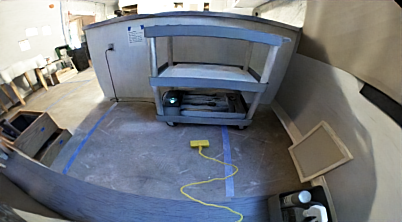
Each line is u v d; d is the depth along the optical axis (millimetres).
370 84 252
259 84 588
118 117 987
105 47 850
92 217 345
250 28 721
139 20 693
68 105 1123
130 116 1004
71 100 1215
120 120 957
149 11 2707
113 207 420
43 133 566
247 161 698
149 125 927
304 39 627
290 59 865
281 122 1006
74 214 326
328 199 365
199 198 512
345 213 226
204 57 941
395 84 143
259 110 1144
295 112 858
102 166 610
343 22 270
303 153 628
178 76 631
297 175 591
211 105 906
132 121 954
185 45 868
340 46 368
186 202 492
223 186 569
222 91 1113
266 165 669
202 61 968
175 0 2434
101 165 614
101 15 2586
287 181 566
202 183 583
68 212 323
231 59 937
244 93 1174
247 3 1109
